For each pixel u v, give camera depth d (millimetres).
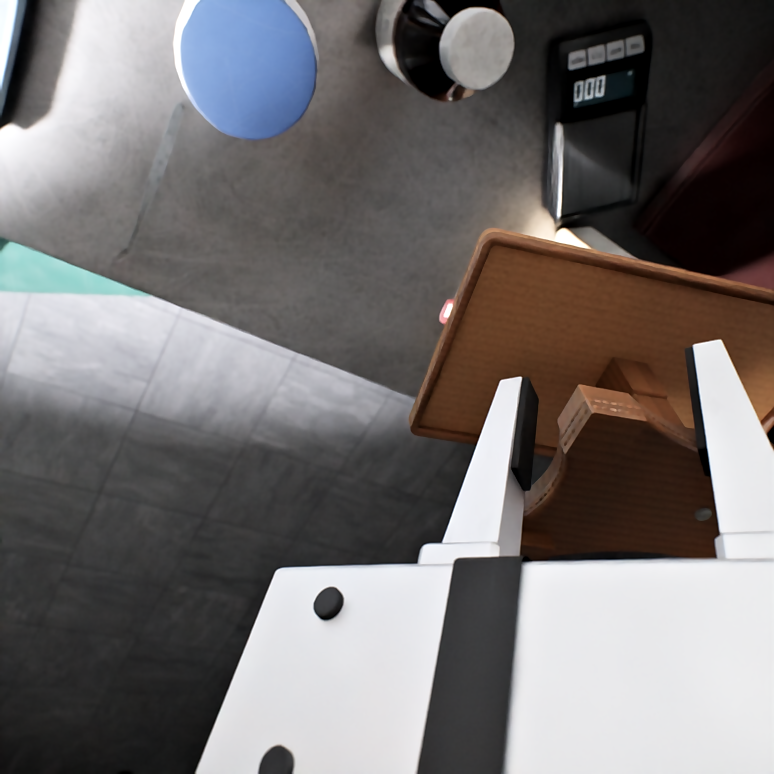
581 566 95
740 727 73
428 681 94
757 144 455
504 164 446
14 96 368
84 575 1869
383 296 487
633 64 405
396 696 95
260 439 1703
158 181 400
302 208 436
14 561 1784
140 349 1480
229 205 425
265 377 1590
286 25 279
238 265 450
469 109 419
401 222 455
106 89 373
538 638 91
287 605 119
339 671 103
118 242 426
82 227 416
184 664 2210
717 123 457
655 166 469
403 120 415
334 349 507
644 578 89
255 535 1913
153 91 378
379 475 1869
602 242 448
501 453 150
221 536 1887
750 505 112
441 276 487
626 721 78
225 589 2027
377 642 103
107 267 434
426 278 485
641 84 413
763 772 70
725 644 79
